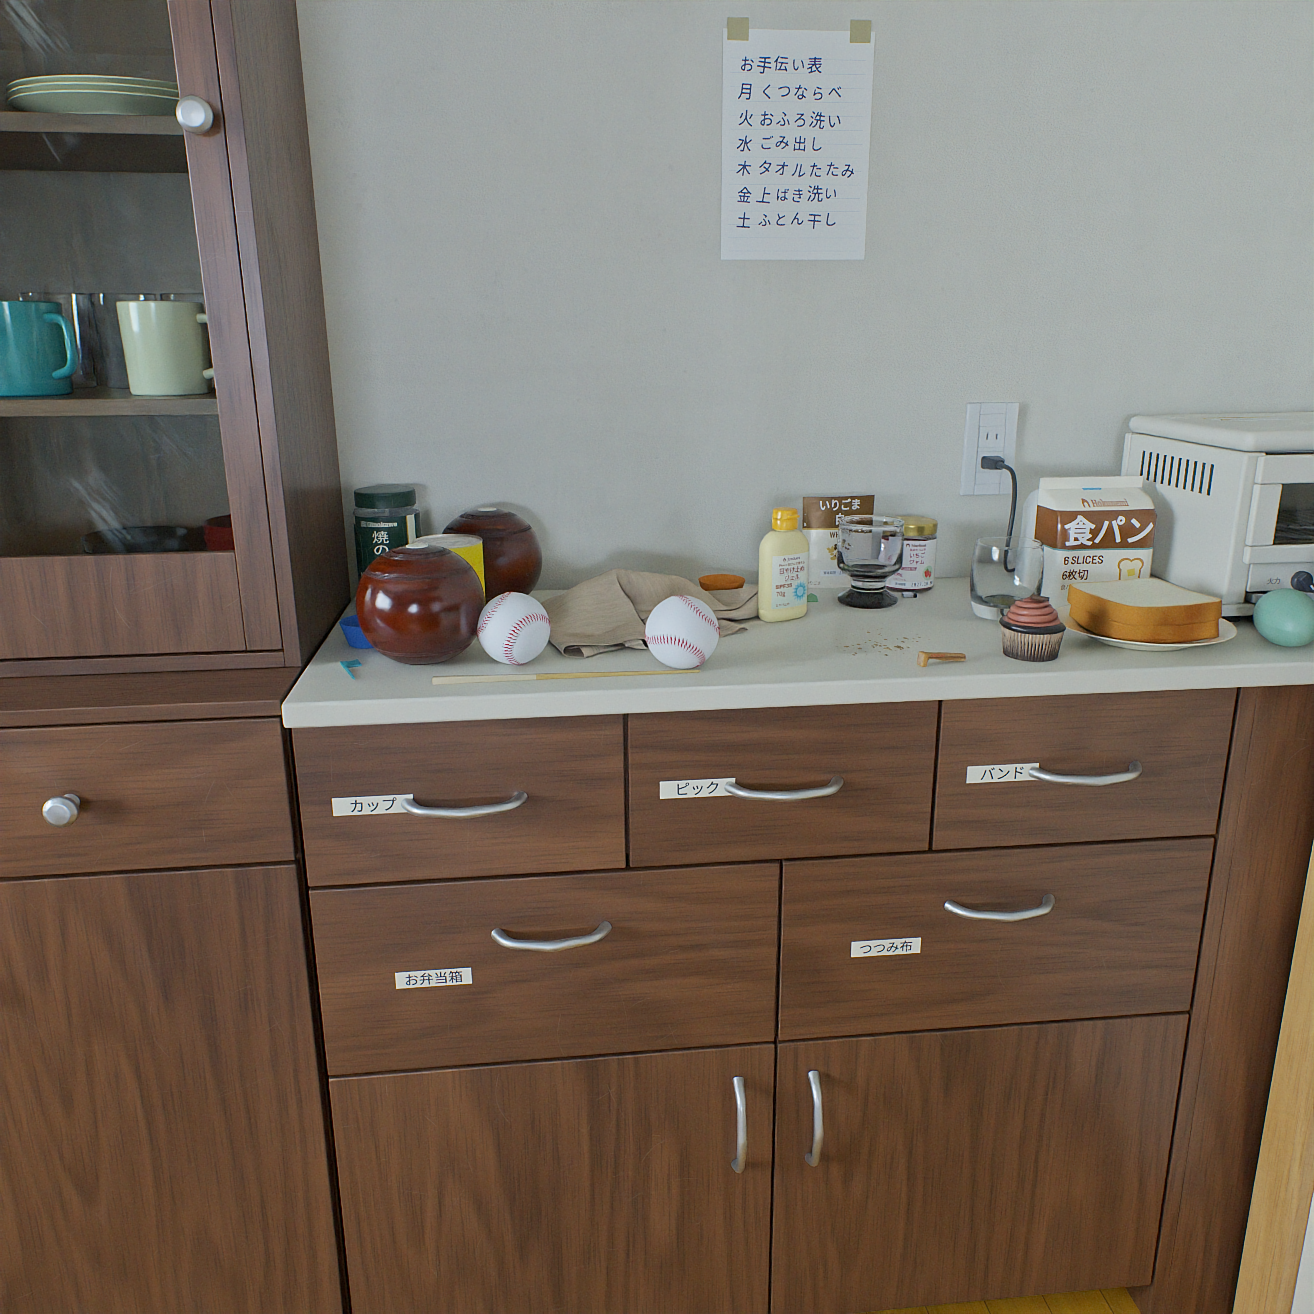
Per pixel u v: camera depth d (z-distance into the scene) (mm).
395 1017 1118
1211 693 1120
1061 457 1467
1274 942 1216
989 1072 1222
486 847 1077
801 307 1374
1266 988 1232
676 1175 1213
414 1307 1223
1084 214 1381
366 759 1037
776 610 1259
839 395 1410
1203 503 1255
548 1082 1161
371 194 1282
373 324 1323
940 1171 1253
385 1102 1145
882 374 1409
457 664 1113
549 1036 1145
